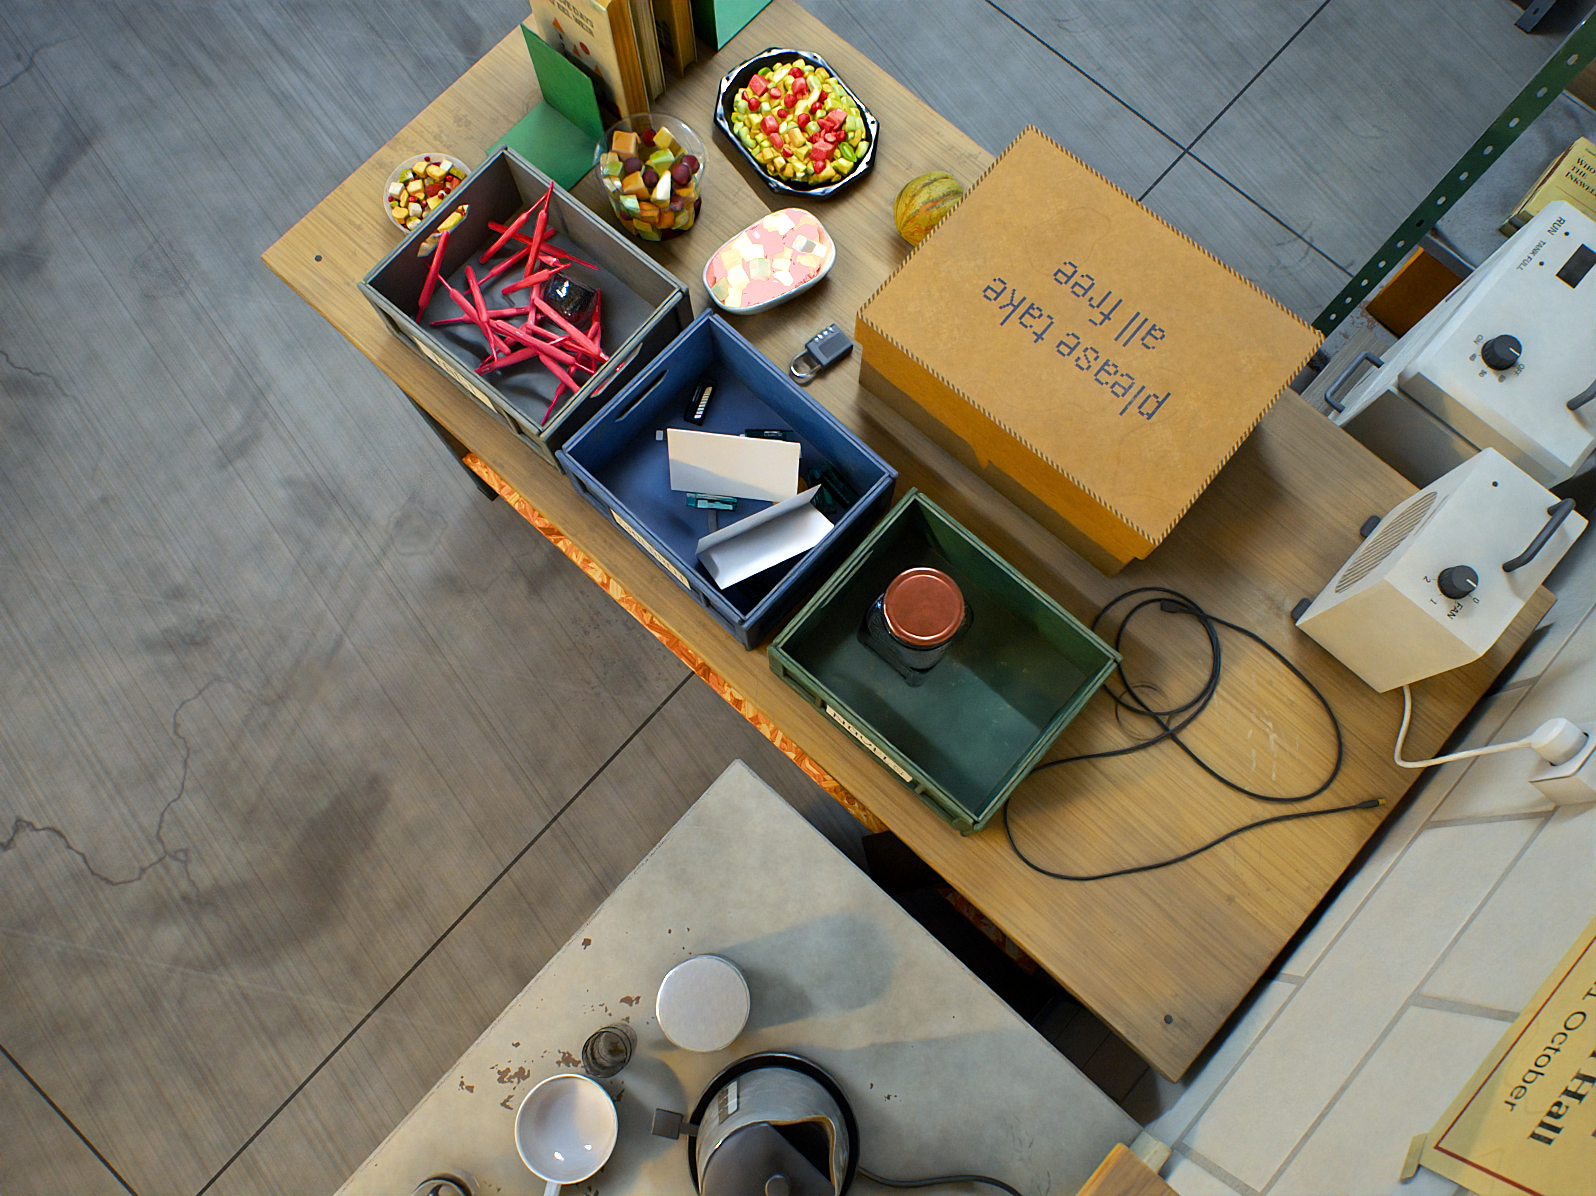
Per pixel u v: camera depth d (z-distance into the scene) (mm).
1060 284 1280
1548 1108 766
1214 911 1304
